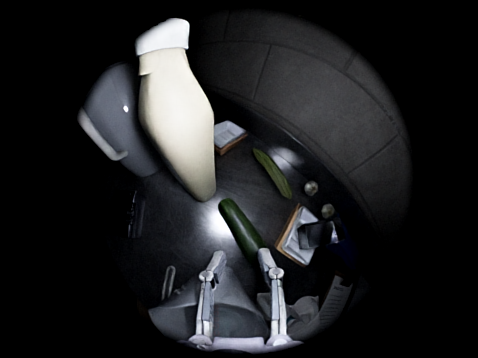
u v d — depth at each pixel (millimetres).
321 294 118
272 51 128
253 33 99
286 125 267
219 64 231
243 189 241
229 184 240
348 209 228
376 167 120
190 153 74
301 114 214
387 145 76
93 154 275
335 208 272
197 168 97
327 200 285
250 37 113
